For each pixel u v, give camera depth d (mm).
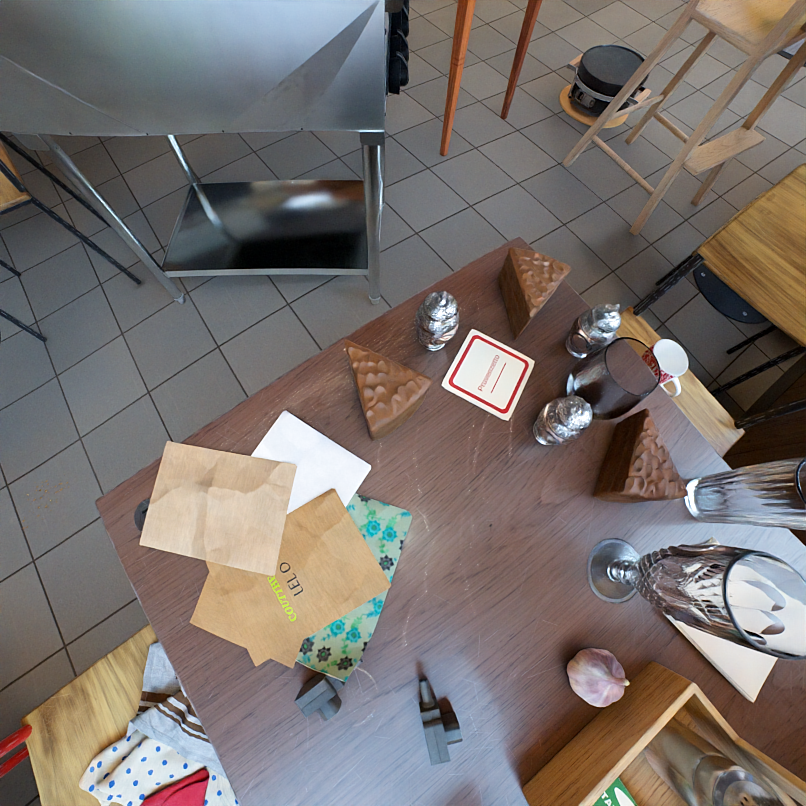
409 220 1489
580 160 1648
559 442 392
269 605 377
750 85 1864
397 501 418
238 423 443
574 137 1703
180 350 1296
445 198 1534
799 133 1742
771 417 675
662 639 370
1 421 1205
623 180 1614
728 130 1752
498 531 408
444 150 1592
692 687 310
